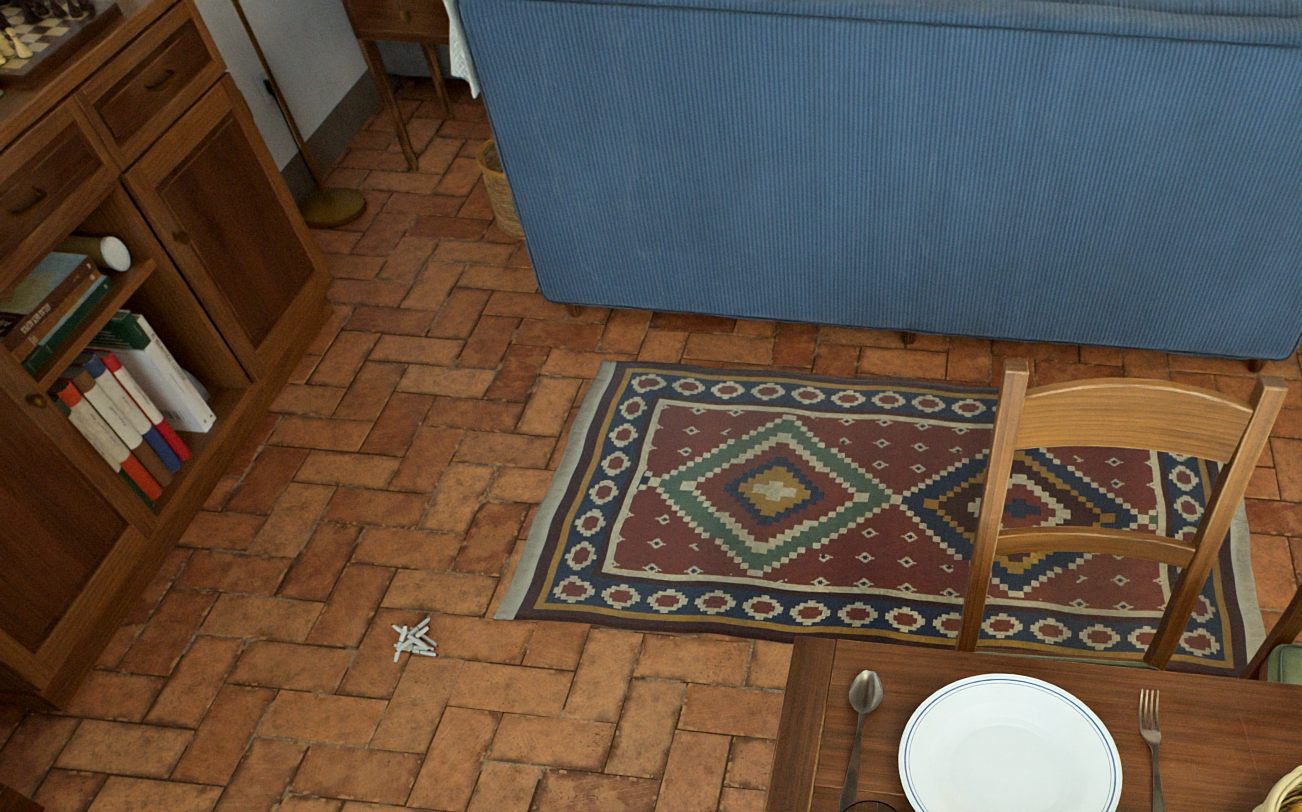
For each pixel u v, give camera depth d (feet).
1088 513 7.556
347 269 9.285
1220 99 6.538
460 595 7.056
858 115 6.891
